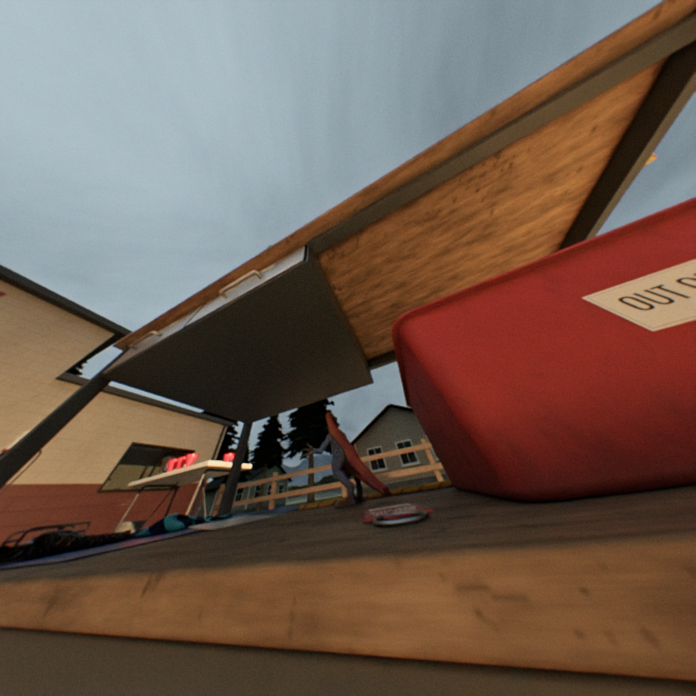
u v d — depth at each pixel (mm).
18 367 3499
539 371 110
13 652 90
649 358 94
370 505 233
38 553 251
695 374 85
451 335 150
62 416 454
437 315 169
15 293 3767
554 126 355
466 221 468
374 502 276
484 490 134
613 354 101
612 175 411
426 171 382
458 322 155
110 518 3849
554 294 135
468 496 156
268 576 62
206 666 58
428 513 97
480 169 391
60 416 452
